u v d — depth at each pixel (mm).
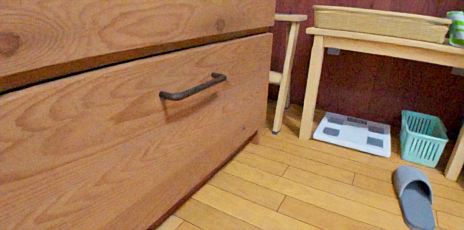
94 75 342
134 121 422
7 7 234
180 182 575
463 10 940
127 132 414
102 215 403
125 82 390
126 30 370
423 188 772
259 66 810
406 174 769
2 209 267
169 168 530
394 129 1192
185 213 680
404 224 659
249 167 880
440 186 806
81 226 371
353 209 713
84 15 310
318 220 674
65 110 317
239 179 820
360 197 759
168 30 442
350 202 739
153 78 438
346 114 1311
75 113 330
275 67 1417
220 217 673
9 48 245
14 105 262
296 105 1421
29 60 266
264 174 848
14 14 241
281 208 711
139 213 479
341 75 1266
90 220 383
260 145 1016
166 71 461
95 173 376
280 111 1079
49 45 282
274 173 855
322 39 905
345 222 669
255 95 834
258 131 996
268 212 696
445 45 738
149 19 402
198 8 497
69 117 323
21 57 258
